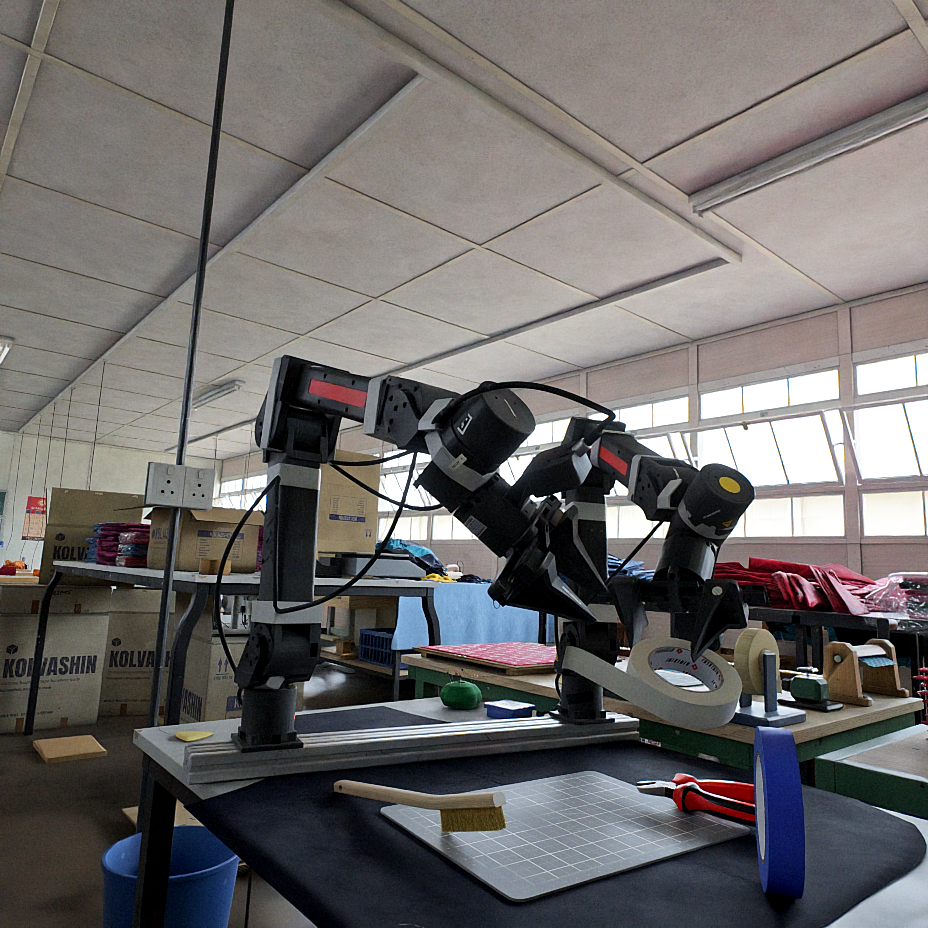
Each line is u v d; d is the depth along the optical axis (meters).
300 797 0.709
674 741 1.041
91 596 4.092
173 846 1.682
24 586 3.875
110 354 6.740
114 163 3.529
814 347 4.991
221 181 3.653
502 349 6.215
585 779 0.807
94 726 3.991
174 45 2.696
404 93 2.857
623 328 5.555
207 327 5.974
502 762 0.872
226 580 2.154
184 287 4.995
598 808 0.709
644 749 0.970
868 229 3.850
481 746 0.901
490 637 5.304
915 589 2.360
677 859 0.595
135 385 8.130
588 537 1.026
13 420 10.674
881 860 0.609
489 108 2.907
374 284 4.903
